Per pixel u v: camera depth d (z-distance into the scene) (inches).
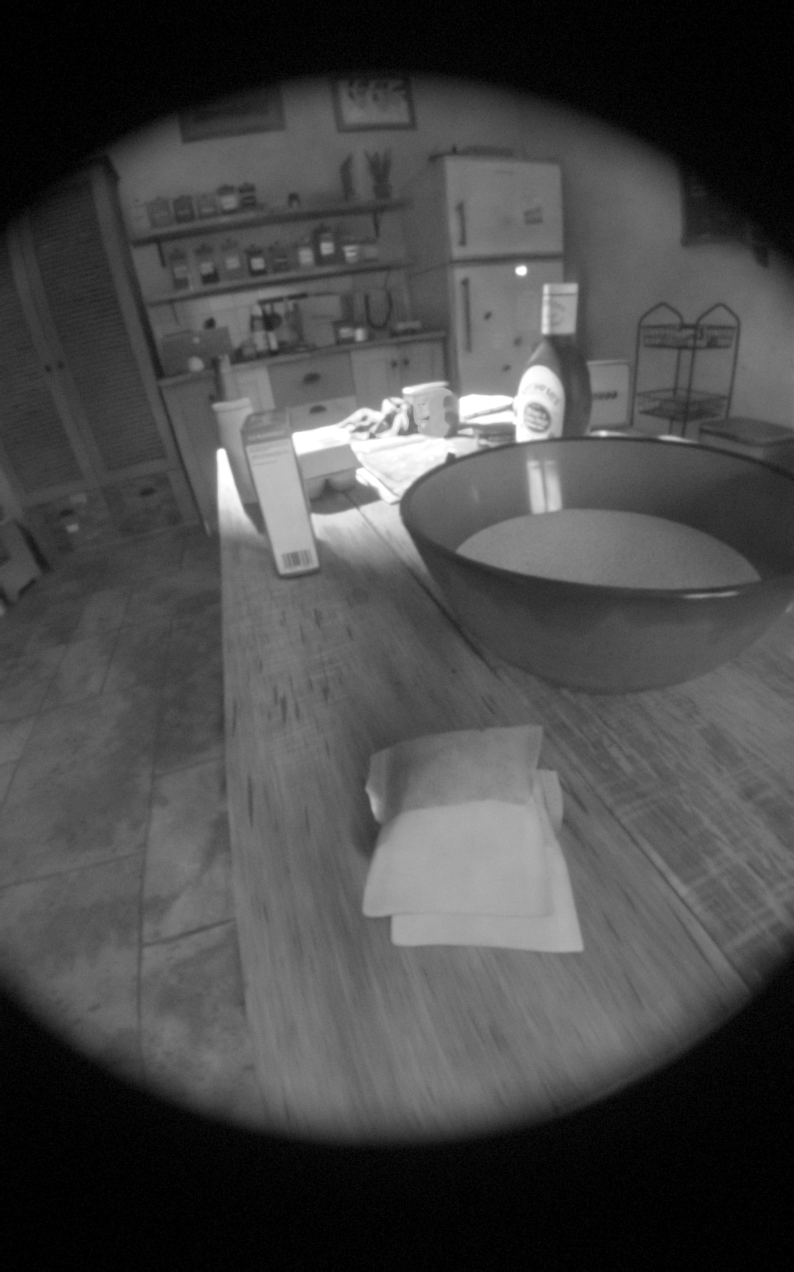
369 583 17.67
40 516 97.74
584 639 8.06
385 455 31.21
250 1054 27.46
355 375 101.20
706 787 8.77
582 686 9.67
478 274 92.89
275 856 8.89
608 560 11.60
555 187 87.48
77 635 78.33
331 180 97.28
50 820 45.80
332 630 15.30
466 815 7.51
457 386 106.12
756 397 73.43
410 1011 6.40
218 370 24.50
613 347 101.76
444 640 14.07
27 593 97.09
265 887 8.37
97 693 63.70
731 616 6.96
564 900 7.28
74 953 33.84
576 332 111.51
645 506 13.90
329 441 26.75
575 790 9.27
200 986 31.58
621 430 31.86
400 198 95.73
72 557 105.46
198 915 36.41
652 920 6.93
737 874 7.21
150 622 78.76
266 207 93.29
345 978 6.91
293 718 12.09
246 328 108.13
